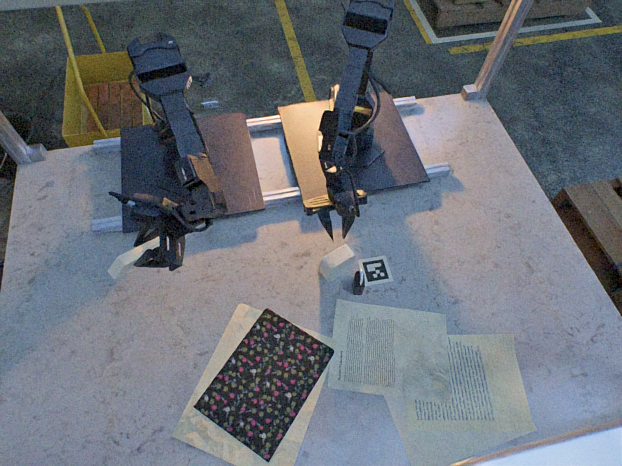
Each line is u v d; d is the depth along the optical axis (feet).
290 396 3.224
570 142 8.724
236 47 9.853
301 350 3.400
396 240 3.950
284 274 3.736
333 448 3.066
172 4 10.568
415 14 10.723
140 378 3.260
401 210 4.121
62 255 3.753
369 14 3.027
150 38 9.894
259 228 3.963
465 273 3.805
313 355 3.384
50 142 8.240
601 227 7.115
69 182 4.145
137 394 3.202
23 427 3.069
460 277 3.783
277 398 3.213
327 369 3.336
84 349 3.354
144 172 4.090
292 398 3.217
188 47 9.789
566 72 9.805
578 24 10.721
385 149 4.346
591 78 9.728
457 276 3.787
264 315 3.531
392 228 4.015
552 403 3.278
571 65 9.934
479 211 4.147
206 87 9.145
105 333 3.423
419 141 4.578
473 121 4.754
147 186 4.009
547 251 3.949
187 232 2.752
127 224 3.795
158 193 3.974
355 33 3.065
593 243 7.449
